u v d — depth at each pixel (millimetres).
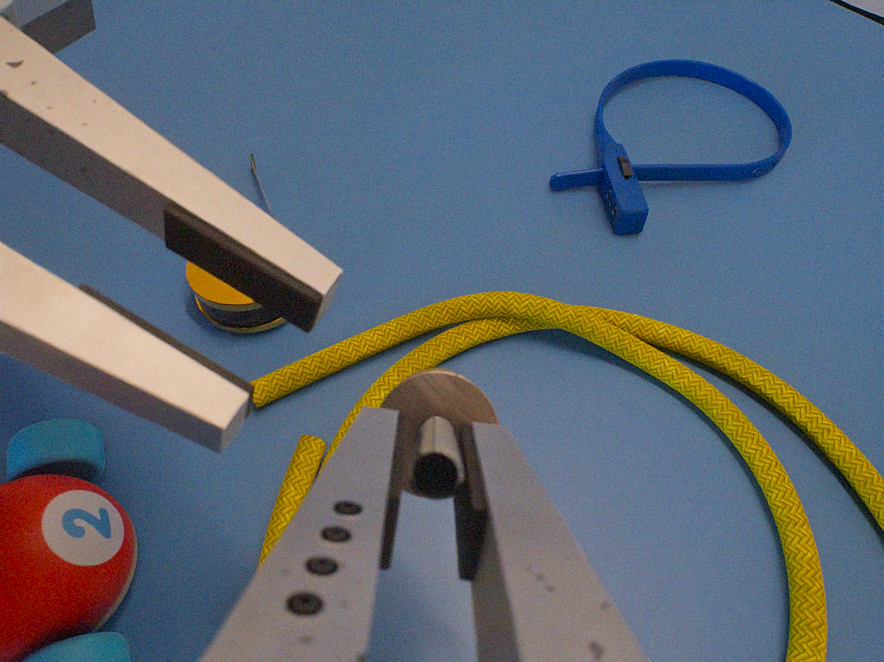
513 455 105
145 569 219
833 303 295
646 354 263
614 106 373
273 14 417
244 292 120
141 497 233
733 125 367
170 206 112
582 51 404
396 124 358
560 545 78
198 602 214
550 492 239
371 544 71
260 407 255
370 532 74
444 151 346
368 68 387
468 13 425
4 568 177
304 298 113
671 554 228
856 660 210
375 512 79
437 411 130
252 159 328
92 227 307
